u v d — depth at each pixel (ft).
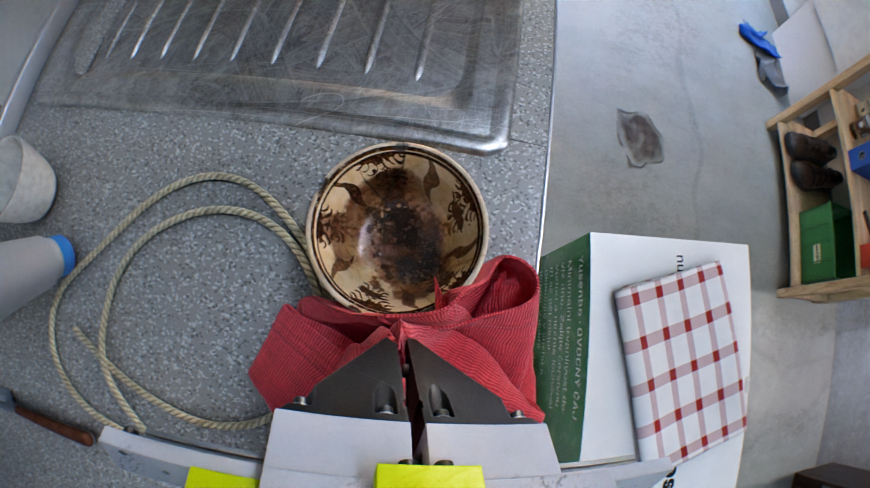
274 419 0.343
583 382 1.279
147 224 0.933
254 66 1.061
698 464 1.198
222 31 1.086
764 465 3.435
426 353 0.553
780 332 3.802
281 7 1.113
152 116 0.999
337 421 0.361
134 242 0.920
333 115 1.011
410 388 0.502
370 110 1.024
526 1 1.148
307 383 0.807
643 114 4.257
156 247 0.922
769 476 3.402
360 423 0.366
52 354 0.807
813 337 3.811
